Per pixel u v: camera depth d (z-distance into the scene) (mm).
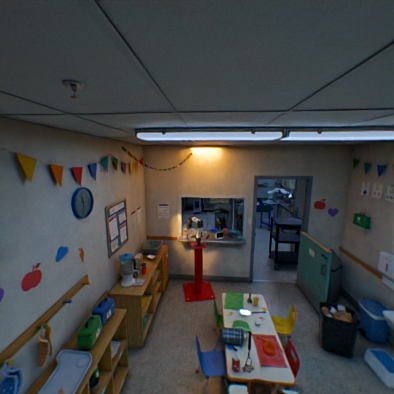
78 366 1621
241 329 2202
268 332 2323
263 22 393
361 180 3358
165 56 521
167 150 3821
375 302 2926
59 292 1766
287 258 4711
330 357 2591
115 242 2758
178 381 2295
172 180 3911
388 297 2859
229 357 2031
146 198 4010
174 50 492
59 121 1415
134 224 3478
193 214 9212
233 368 1895
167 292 3806
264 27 408
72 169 1898
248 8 357
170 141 2621
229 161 3771
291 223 4458
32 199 1481
